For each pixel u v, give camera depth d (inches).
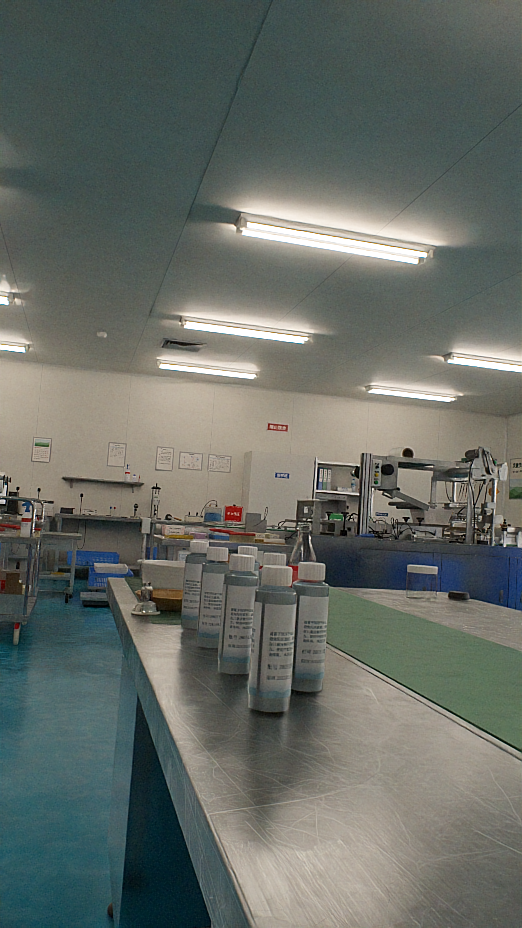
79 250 201.22
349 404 411.00
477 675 35.13
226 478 390.56
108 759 105.99
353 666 35.65
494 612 63.49
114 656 178.33
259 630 26.28
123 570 285.84
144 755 52.96
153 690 28.62
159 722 26.09
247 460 384.35
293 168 145.45
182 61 113.18
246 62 112.34
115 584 65.12
